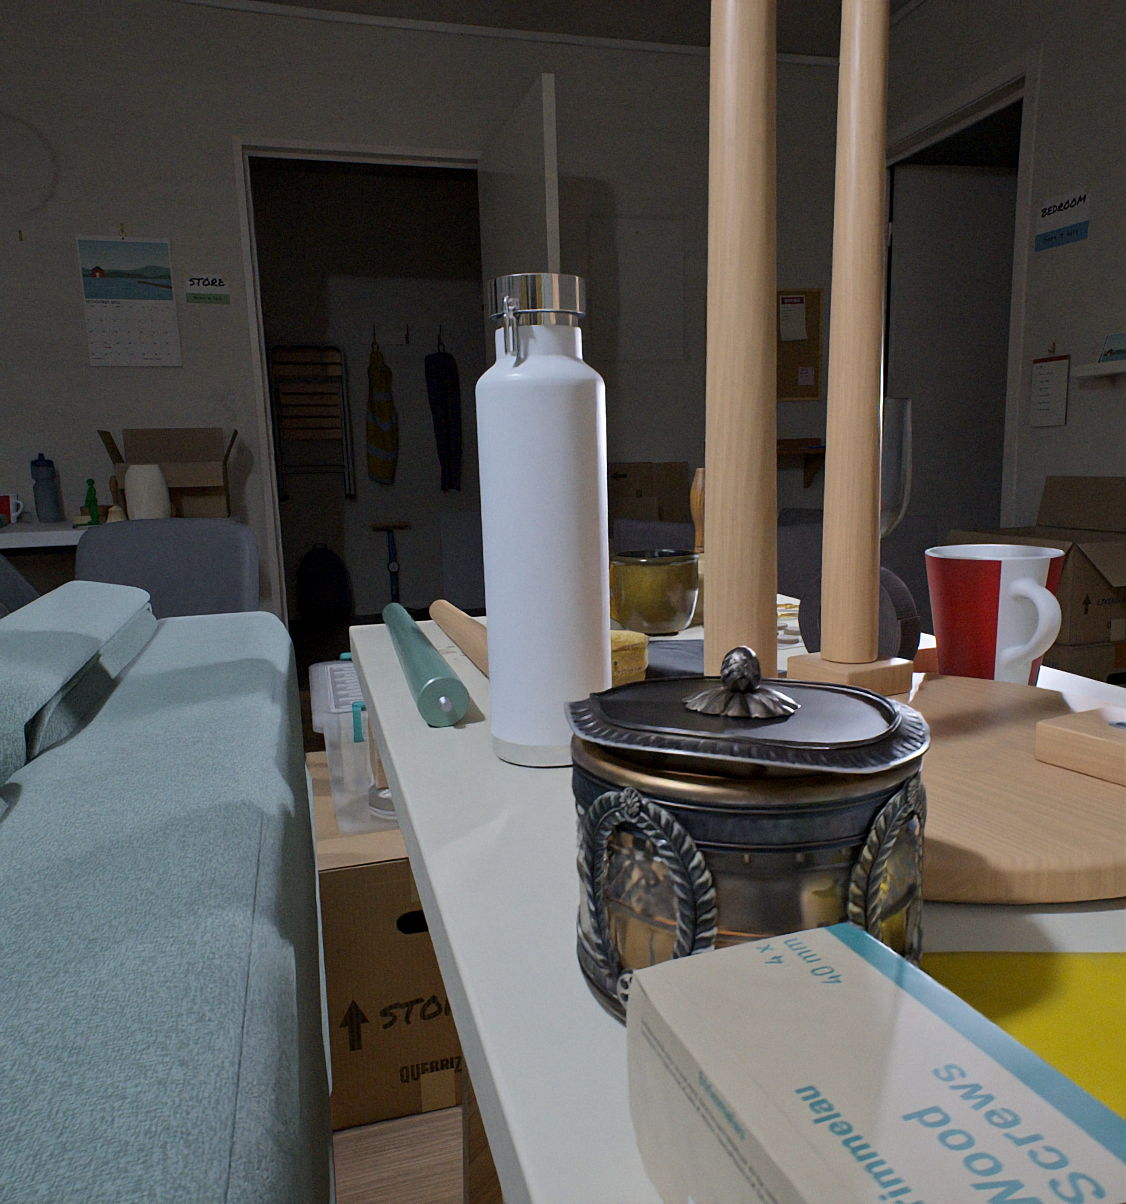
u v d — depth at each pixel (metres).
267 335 5.473
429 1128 1.373
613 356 3.979
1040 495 3.132
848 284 0.574
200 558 2.136
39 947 0.317
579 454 0.528
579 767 0.312
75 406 3.462
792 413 4.241
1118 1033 0.296
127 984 0.293
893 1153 0.180
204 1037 0.270
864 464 0.587
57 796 0.460
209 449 3.544
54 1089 0.246
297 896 0.453
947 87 3.432
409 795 0.517
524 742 0.551
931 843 0.384
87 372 3.457
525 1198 0.248
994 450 4.248
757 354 0.428
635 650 0.649
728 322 0.427
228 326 3.561
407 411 5.745
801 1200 0.172
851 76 0.558
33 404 3.426
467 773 0.548
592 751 0.307
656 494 4.067
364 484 5.738
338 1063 1.361
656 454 4.094
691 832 0.277
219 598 2.107
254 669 0.729
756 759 0.269
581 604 0.540
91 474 3.508
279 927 0.375
